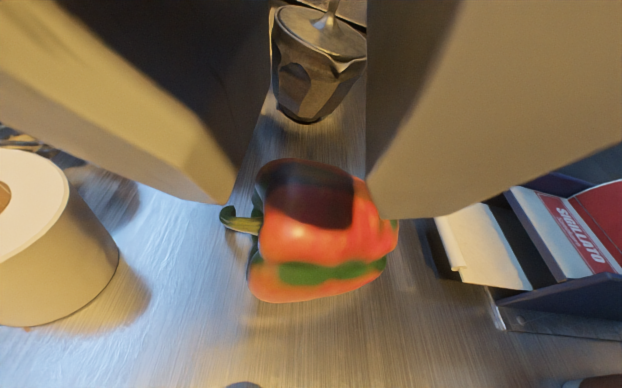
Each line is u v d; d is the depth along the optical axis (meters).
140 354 0.111
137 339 0.114
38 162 0.089
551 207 0.193
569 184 0.198
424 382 0.141
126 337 0.113
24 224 0.076
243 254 0.153
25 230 0.075
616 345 0.203
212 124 0.051
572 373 0.174
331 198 0.107
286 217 0.099
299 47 0.182
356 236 0.109
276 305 0.141
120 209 0.147
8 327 0.104
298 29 0.187
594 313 0.193
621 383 0.139
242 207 0.173
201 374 0.113
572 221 0.190
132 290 0.125
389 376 0.137
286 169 0.113
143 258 0.135
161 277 0.132
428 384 0.141
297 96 0.217
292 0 0.496
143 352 0.112
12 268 0.074
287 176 0.109
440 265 0.197
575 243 0.172
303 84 0.205
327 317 0.146
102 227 0.116
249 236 0.162
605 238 0.183
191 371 0.113
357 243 0.110
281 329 0.135
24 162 0.087
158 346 0.115
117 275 0.127
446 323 0.167
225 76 0.055
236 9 0.061
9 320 0.093
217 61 0.052
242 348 0.124
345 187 0.113
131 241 0.138
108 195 0.150
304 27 0.192
